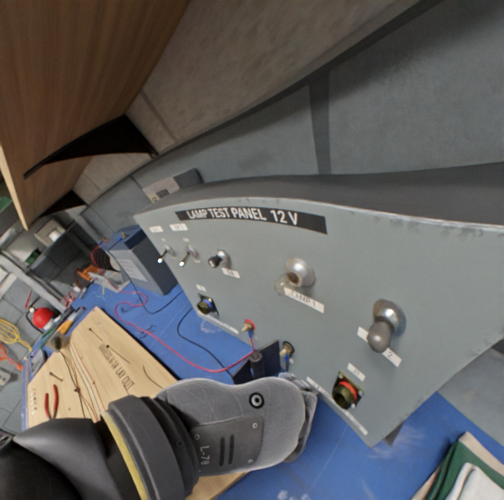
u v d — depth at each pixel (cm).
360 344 8.4
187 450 8.6
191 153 12.5
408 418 9.6
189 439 8.8
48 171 16.4
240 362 26.6
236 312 22.4
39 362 72.7
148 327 41.8
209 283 21.8
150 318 42.8
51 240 78.5
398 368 5.7
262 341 22.4
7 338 126.0
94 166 25.2
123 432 8.4
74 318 67.7
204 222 12.6
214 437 9.6
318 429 17.7
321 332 11.9
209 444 9.8
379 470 11.3
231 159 10.3
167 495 8.1
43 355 70.8
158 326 40.0
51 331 77.5
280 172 8.0
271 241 9.2
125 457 8.0
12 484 6.8
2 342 126.0
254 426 9.3
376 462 11.9
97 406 38.2
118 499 8.7
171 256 22.9
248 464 10.7
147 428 8.2
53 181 23.1
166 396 10.1
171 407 9.8
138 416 8.5
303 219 5.4
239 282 16.9
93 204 47.4
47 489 7.6
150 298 46.3
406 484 8.2
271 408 9.2
